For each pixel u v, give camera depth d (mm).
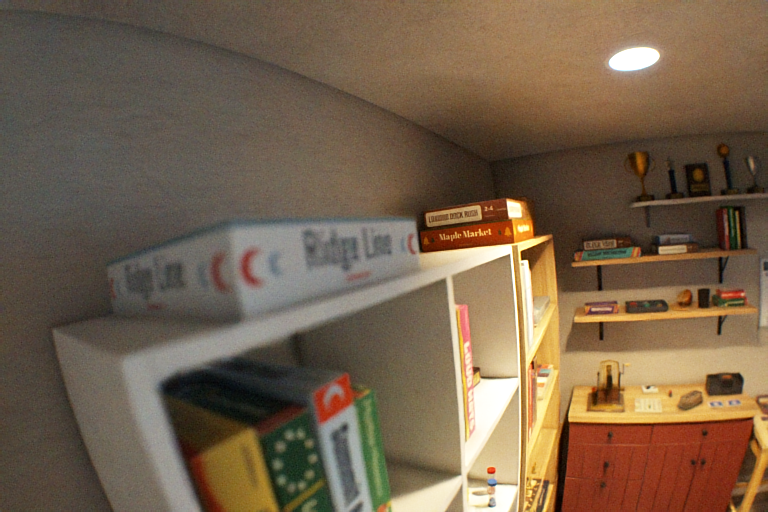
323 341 671
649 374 1776
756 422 1166
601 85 941
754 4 317
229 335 224
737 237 1261
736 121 1108
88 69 387
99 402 223
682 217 1570
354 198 948
